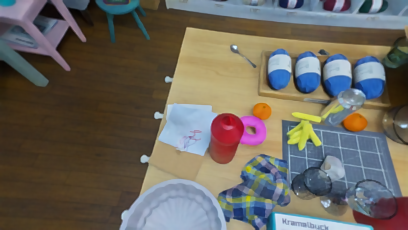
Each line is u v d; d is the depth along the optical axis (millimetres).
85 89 1687
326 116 716
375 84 735
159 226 584
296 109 769
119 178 1404
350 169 679
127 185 1386
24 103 1617
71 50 1844
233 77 823
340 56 789
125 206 1334
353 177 668
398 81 832
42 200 1346
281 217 534
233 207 611
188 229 584
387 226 525
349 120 711
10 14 1329
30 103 1619
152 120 1591
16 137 1508
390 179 671
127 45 1898
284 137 717
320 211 625
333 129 736
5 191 1366
